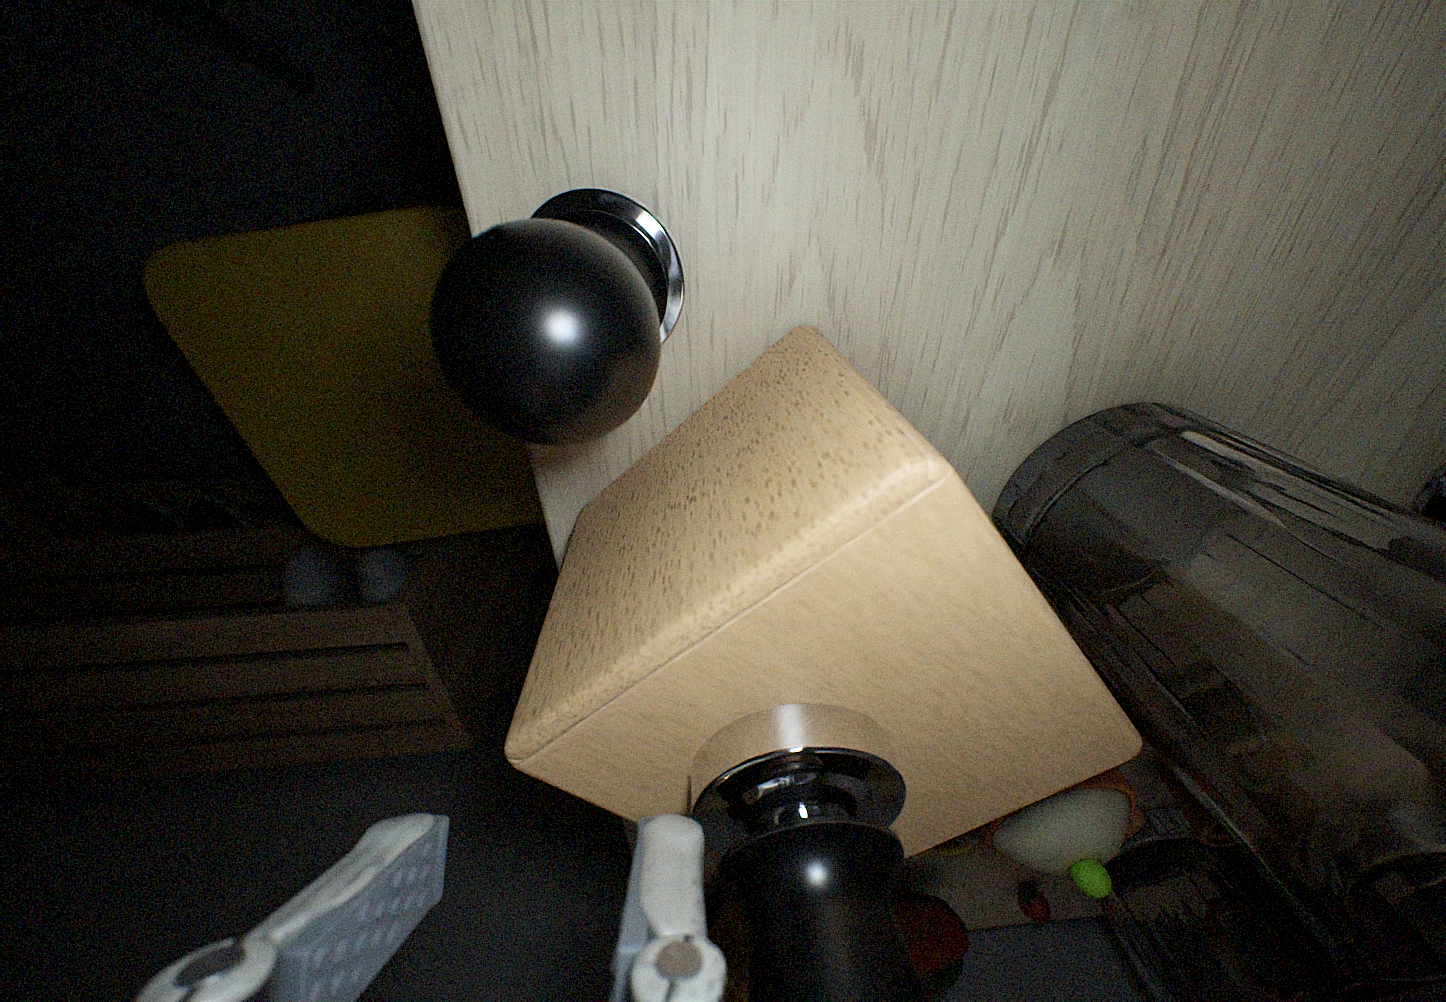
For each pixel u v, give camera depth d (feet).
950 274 0.564
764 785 0.361
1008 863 1.382
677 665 0.347
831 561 0.309
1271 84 0.495
